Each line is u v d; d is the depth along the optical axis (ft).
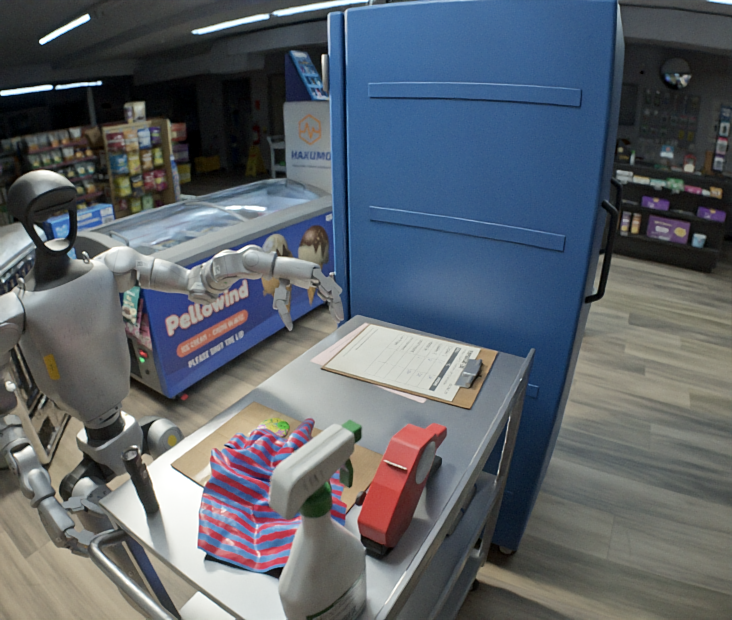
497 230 3.226
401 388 2.939
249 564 1.741
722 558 4.259
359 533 1.815
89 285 2.516
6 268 5.179
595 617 3.901
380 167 3.518
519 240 3.169
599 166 2.696
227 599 1.600
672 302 10.999
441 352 3.333
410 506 1.899
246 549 1.791
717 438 6.190
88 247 6.550
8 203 2.122
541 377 3.496
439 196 3.365
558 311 3.224
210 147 31.374
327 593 1.311
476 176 3.157
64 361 2.397
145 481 1.904
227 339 7.810
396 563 1.785
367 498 1.783
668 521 4.902
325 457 1.176
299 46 16.973
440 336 3.587
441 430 2.164
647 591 4.075
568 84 2.587
